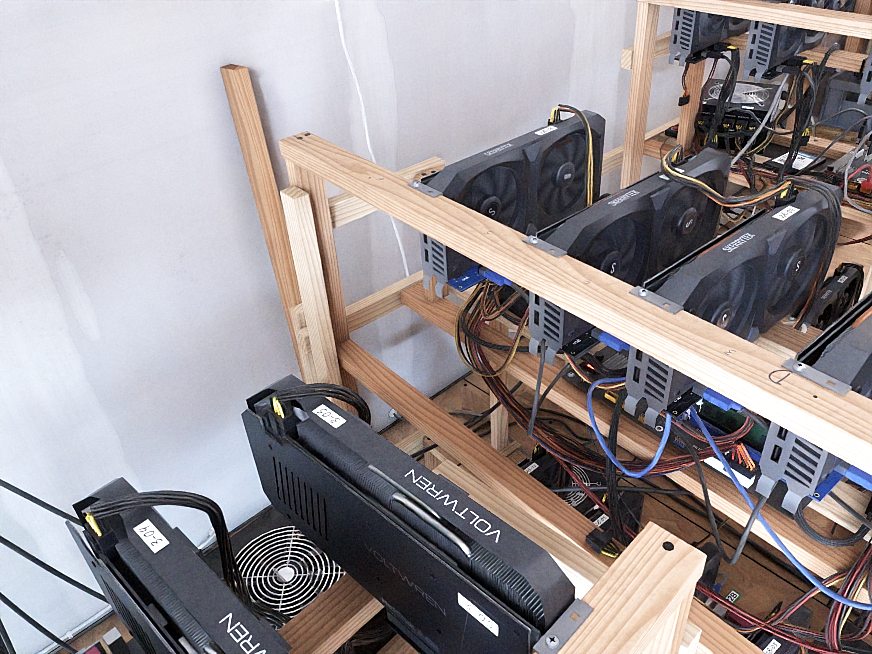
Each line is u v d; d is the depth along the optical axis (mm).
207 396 1269
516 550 414
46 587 1198
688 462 778
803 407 440
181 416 1248
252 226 1193
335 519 515
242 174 1142
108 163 993
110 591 478
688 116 1444
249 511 1457
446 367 1723
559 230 612
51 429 1092
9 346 1000
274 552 750
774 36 1118
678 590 414
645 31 1231
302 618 526
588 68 1640
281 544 736
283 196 833
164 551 426
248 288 1237
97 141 971
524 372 946
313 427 515
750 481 758
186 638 407
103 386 1123
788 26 1133
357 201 932
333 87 1193
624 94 1779
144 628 430
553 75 1565
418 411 874
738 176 1398
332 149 796
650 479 1502
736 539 1375
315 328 928
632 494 1032
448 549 436
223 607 395
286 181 1203
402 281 1125
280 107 1141
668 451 821
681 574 422
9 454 1062
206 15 1004
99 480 1186
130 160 1012
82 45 913
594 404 889
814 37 1214
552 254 594
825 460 488
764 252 578
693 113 1450
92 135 964
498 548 416
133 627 480
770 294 661
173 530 442
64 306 1030
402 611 506
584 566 544
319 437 506
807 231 655
